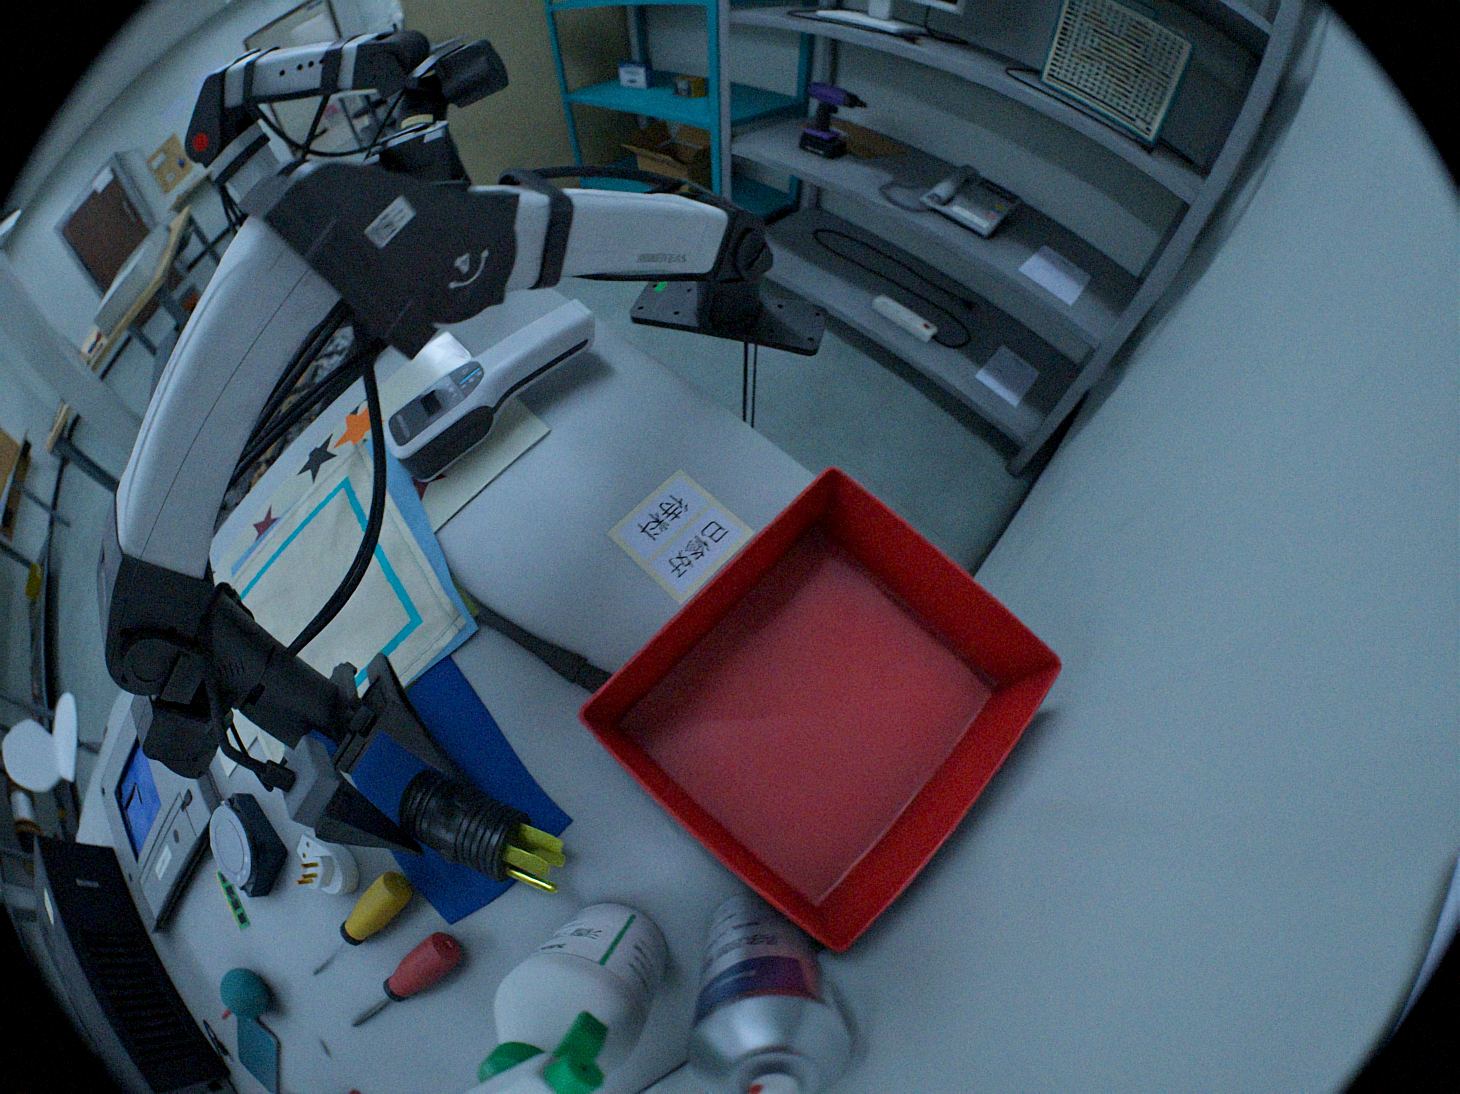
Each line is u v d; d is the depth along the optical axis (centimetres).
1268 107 28.9
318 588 37.8
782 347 47.3
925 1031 14.2
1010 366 133.9
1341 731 6.7
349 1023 22.4
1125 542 37.6
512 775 33.0
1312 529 12.6
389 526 40.1
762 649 36.6
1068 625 38.7
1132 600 29.4
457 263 18.2
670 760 33.6
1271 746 9.8
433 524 40.5
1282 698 10.5
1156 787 15.0
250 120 21.9
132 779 26.2
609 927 24.7
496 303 22.9
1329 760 6.6
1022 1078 8.2
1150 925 9.7
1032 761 27.6
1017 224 102.0
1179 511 29.5
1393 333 6.8
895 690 35.4
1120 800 16.7
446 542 40.1
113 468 150.7
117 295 61.9
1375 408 8.7
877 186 104.8
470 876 29.9
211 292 10.6
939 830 24.8
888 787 32.7
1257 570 16.2
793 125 121.3
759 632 37.1
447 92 29.9
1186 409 39.0
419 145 29.9
